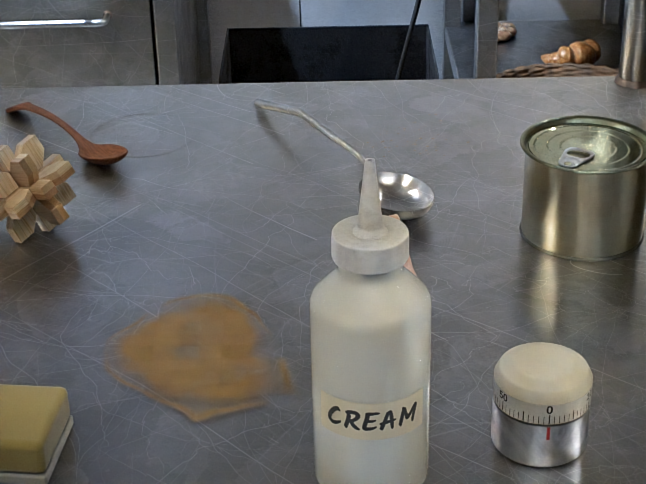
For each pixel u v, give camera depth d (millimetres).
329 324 787
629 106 1366
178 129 1341
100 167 1271
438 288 1069
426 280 1080
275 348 1000
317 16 3200
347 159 1273
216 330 1020
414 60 2913
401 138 1311
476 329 1017
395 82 1432
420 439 833
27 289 1080
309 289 1072
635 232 1106
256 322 1031
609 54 2978
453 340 1004
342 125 1340
